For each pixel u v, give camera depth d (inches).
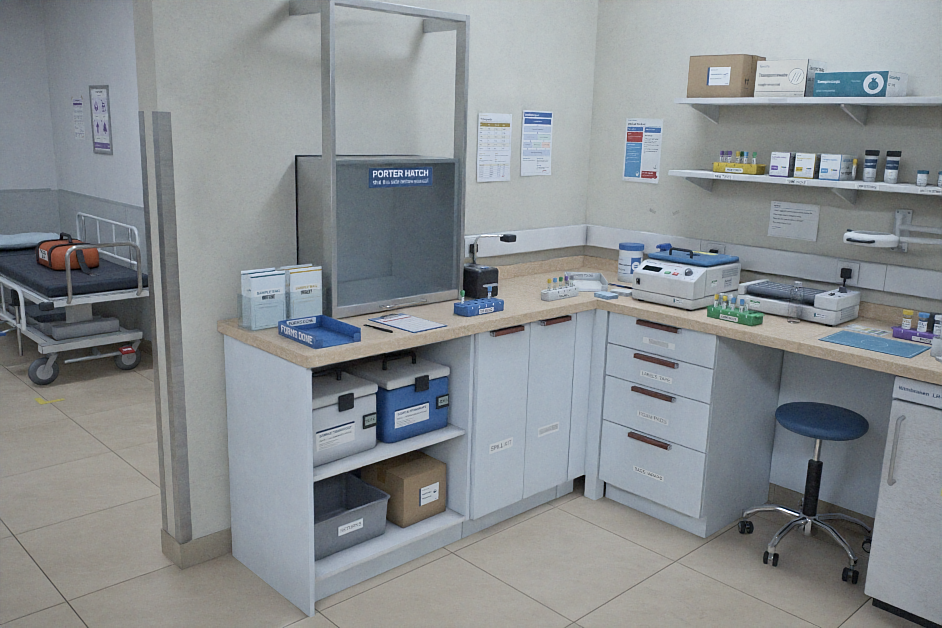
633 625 107.57
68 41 236.78
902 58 120.34
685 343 126.24
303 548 106.10
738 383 129.57
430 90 133.44
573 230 161.48
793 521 124.61
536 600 112.67
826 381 133.67
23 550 121.73
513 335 125.18
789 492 141.83
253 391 110.38
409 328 112.58
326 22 107.77
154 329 113.78
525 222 154.50
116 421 173.99
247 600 110.71
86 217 244.92
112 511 134.47
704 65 133.11
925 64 118.26
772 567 122.92
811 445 136.94
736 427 131.77
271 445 108.71
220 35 107.91
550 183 157.36
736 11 137.75
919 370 101.20
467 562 121.89
